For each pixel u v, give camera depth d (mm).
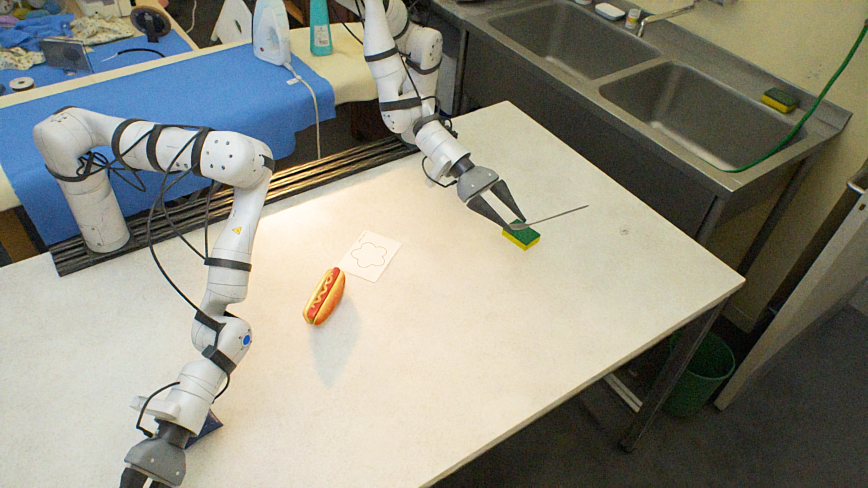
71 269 1392
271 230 1535
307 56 2123
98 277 1392
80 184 1269
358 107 3156
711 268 1537
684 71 2204
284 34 1956
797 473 2107
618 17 2397
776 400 2311
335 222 1570
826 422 2257
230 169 1051
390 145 1787
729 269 1539
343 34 2254
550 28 2594
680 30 2256
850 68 1862
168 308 1343
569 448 2120
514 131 1914
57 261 1393
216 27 2809
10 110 1785
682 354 1720
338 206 1614
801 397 2328
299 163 3146
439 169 1269
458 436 1170
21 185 1575
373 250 1506
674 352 1743
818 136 1903
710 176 1720
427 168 1753
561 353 1323
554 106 2124
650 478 2061
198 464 1100
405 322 1356
